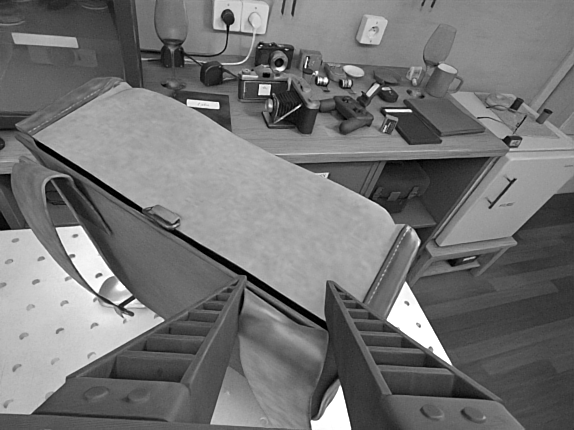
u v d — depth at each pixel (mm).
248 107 983
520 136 1238
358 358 105
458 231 1477
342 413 576
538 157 1235
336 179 1023
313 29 1210
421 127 1084
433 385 93
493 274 1946
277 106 903
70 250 679
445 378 93
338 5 1174
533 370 1583
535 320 1782
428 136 1054
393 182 1234
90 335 581
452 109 1216
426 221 1411
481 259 1843
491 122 1354
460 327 1663
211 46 1154
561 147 1325
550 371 1597
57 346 560
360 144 967
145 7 1020
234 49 1183
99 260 677
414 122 1098
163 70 1029
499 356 1598
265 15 1097
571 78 1714
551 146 1314
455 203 1322
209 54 1160
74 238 699
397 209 1368
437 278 1845
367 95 1019
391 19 1265
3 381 514
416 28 1320
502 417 75
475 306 1767
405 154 999
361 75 1250
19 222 817
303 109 899
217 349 113
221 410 544
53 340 565
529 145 1283
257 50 1131
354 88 1202
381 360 105
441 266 1789
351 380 113
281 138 911
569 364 1643
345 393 121
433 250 1548
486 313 1751
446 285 1824
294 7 1076
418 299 1727
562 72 1699
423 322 726
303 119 909
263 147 869
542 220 2387
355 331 118
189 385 80
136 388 77
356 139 980
